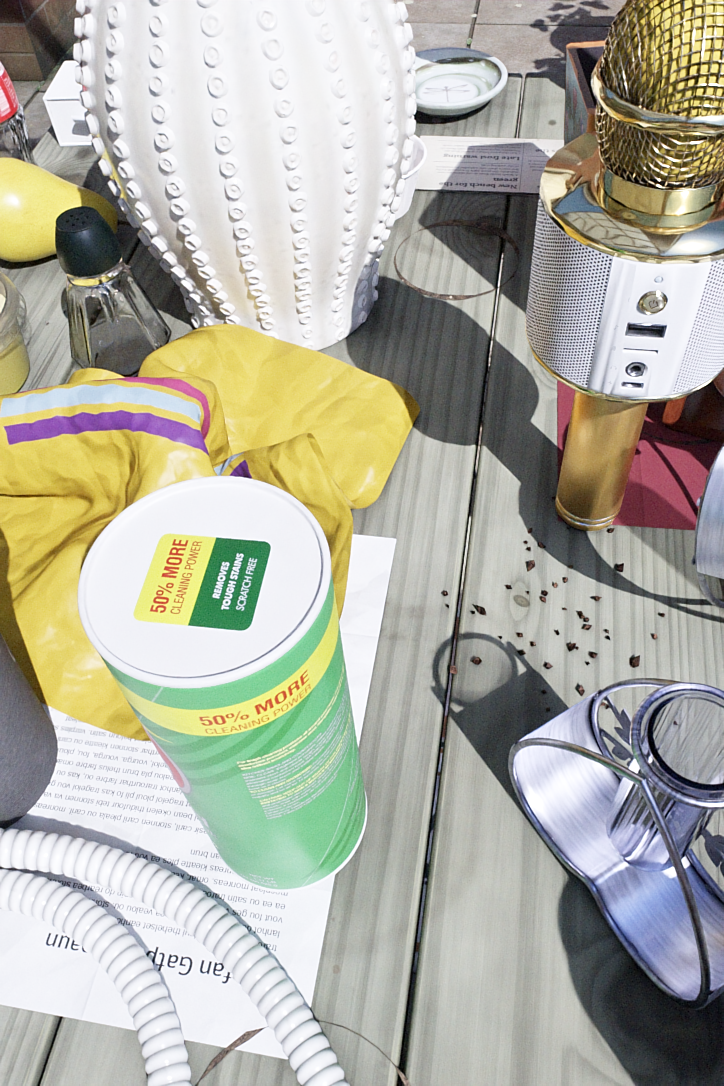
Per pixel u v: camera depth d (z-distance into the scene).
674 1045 0.313
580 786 0.369
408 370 0.533
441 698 0.400
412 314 0.564
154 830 0.370
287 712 0.236
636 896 0.341
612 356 0.325
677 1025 0.316
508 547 0.449
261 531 0.239
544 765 0.366
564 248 0.308
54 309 0.588
